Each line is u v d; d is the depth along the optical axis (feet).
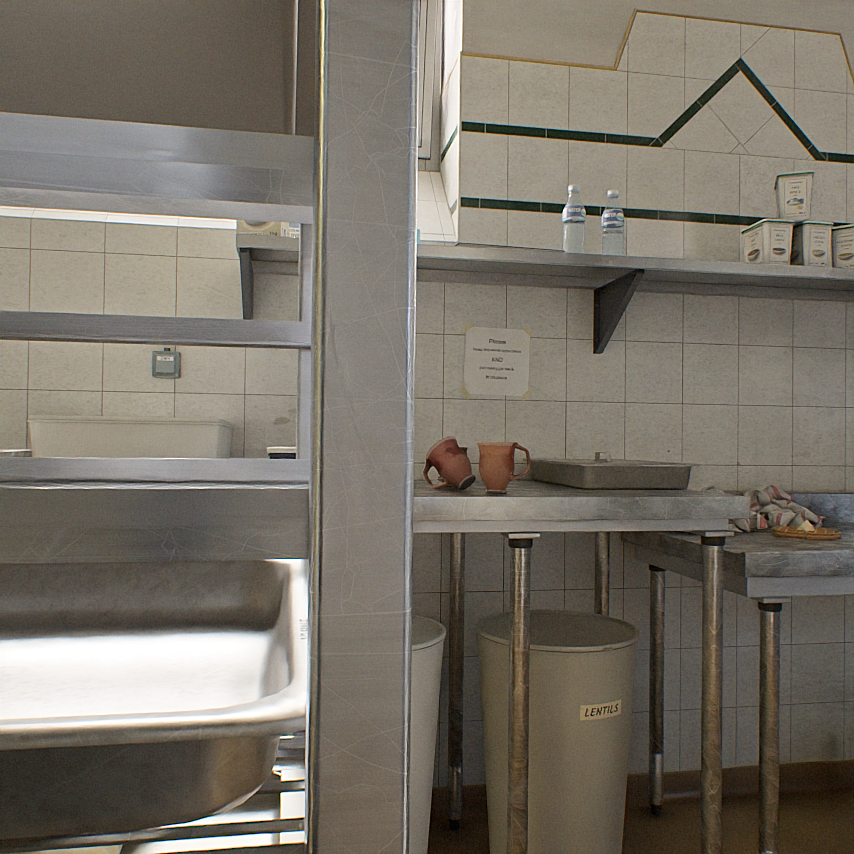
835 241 7.913
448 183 8.600
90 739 0.682
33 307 7.365
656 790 8.065
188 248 7.618
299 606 1.202
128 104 1.110
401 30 0.632
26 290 7.356
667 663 8.439
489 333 8.125
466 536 8.068
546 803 6.041
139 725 0.695
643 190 8.452
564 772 6.006
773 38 8.744
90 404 7.444
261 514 0.689
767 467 8.672
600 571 7.994
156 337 1.682
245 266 6.805
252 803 1.669
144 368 7.533
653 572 8.119
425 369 8.013
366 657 0.622
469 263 7.583
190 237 7.622
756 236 7.805
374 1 0.629
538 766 6.046
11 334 1.631
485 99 8.156
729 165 8.632
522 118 8.224
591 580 8.299
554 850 6.045
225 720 0.710
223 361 7.663
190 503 0.679
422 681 6.046
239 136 0.689
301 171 0.698
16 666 1.311
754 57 8.700
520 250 7.043
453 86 8.410
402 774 0.626
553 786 6.021
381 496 0.625
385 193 0.629
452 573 7.741
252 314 7.566
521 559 5.629
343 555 0.620
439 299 8.046
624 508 5.656
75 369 7.424
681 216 8.526
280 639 1.289
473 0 8.156
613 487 6.497
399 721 0.626
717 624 5.888
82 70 1.009
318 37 0.628
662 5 8.542
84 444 5.488
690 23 8.570
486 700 6.419
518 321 8.191
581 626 6.737
